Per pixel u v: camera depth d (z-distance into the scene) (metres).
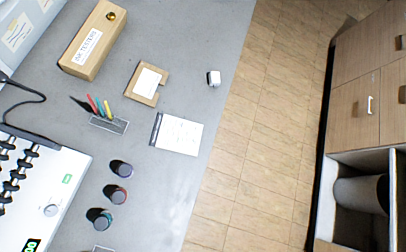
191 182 0.642
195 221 1.475
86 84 0.625
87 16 0.680
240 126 1.775
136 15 0.733
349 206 1.629
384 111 1.462
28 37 0.574
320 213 1.654
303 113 2.014
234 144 1.716
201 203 1.518
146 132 0.641
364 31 1.923
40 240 0.461
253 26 2.111
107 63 0.660
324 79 2.217
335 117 1.843
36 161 0.482
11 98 0.559
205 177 1.576
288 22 2.278
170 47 0.741
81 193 0.551
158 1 0.775
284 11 2.306
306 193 1.798
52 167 0.488
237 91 1.856
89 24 0.621
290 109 1.979
